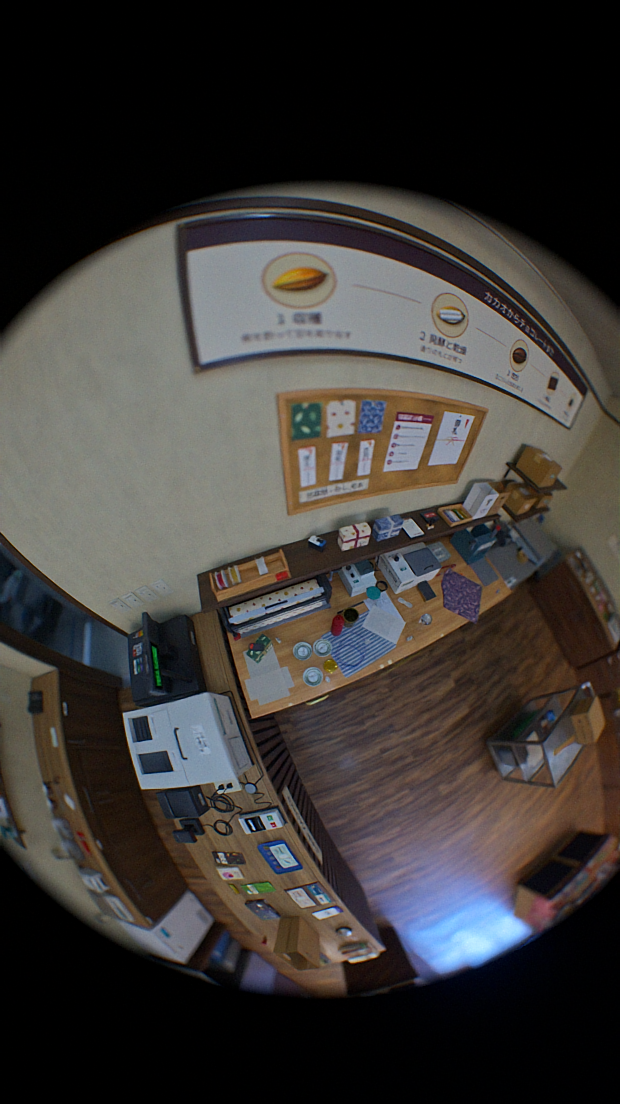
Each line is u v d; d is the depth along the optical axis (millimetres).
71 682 1053
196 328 238
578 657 1623
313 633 1206
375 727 1675
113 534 593
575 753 721
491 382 542
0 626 454
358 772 1481
